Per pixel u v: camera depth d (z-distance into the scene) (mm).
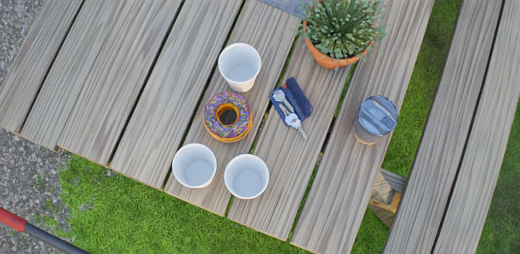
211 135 1286
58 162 2036
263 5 1358
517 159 2025
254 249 1961
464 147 1601
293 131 1286
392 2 1358
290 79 1275
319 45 1164
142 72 1321
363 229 1973
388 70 1317
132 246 1965
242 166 1229
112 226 1982
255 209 1247
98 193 2009
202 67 1323
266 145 1279
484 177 1558
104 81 1317
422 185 1556
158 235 1974
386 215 1765
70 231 1978
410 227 1529
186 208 1995
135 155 1276
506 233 1962
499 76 1628
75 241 1970
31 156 2042
